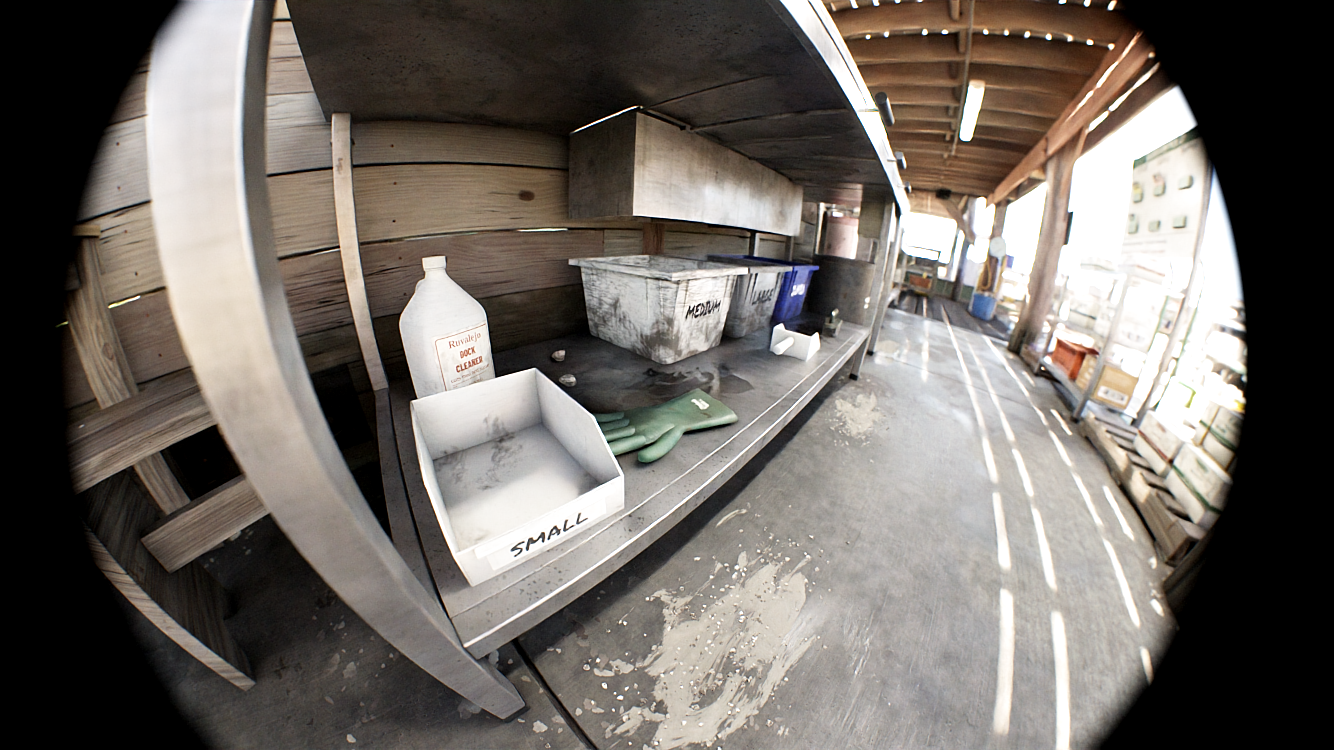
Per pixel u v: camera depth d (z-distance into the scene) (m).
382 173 0.537
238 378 0.072
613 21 0.287
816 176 1.078
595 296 0.915
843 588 0.484
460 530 0.314
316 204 0.455
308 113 0.366
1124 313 0.676
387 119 0.475
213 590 0.215
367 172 0.512
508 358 0.805
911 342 2.070
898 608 0.420
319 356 0.550
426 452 0.358
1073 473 0.622
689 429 0.527
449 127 0.601
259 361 0.078
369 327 0.566
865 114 0.424
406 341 0.483
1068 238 1.432
